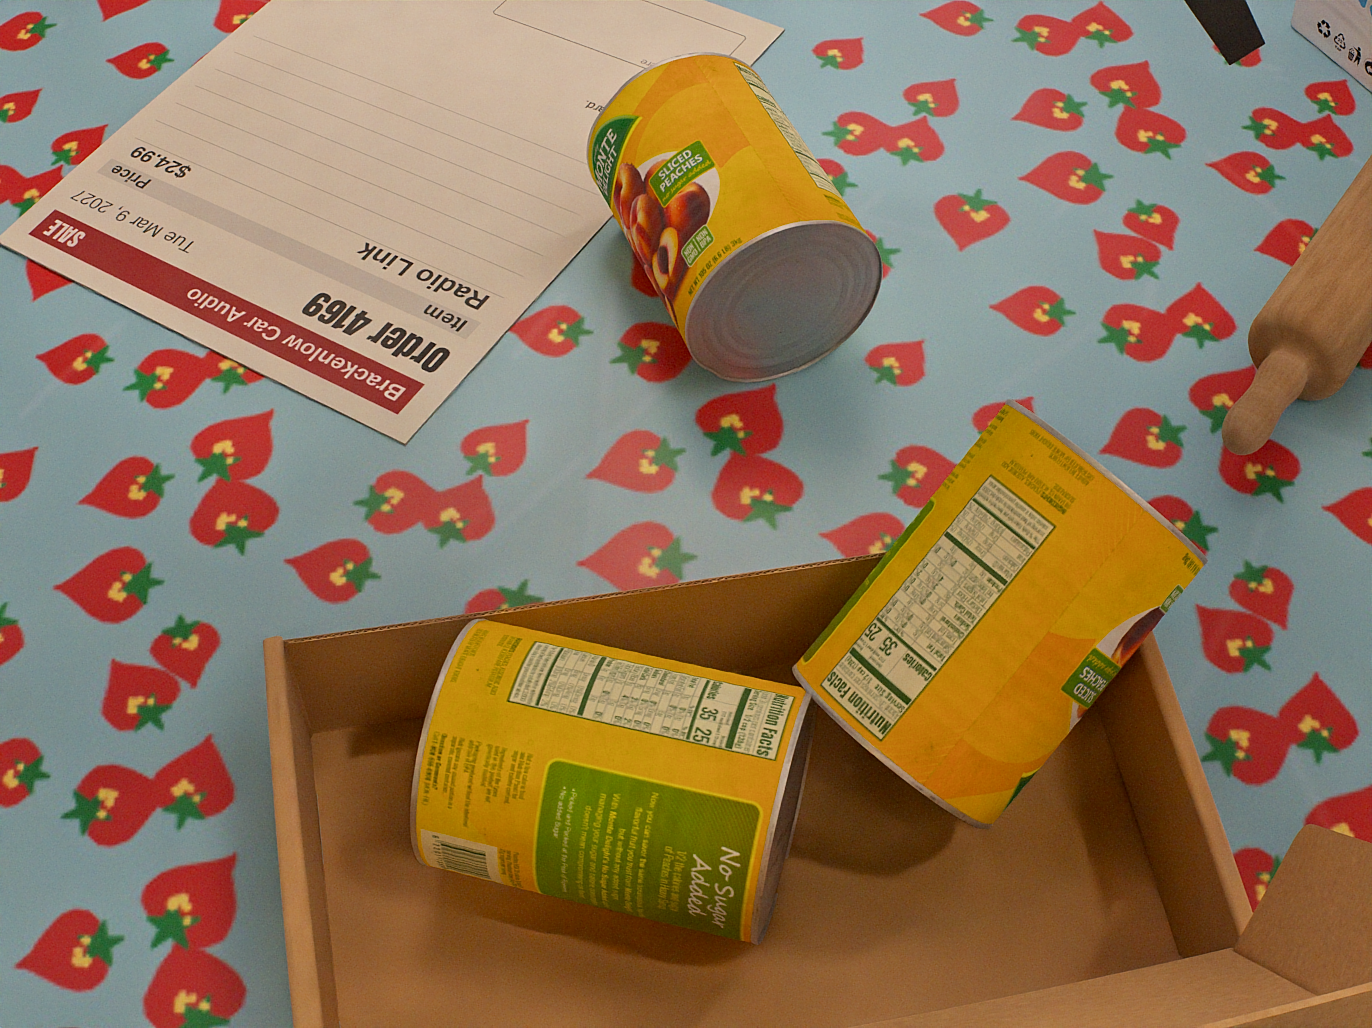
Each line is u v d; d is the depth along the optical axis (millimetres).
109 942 570
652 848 524
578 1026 553
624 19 843
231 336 726
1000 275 744
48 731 618
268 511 675
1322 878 468
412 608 649
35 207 774
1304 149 793
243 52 835
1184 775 544
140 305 737
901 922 573
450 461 688
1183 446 690
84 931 573
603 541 665
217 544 666
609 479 682
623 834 525
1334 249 696
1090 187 776
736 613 605
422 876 584
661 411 702
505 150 789
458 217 764
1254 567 655
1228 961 495
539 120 801
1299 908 475
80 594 653
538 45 832
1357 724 614
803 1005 556
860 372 713
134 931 573
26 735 617
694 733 529
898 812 597
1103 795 599
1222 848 527
